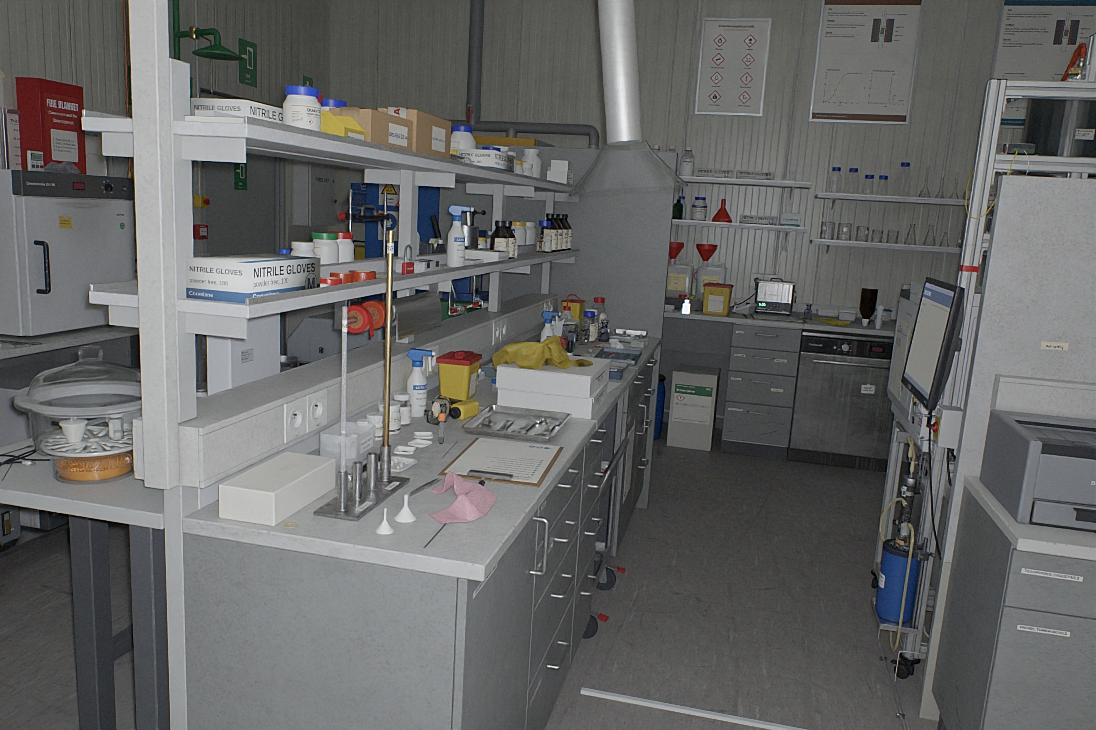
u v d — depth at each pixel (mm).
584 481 2458
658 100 5750
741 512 4306
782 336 5119
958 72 5277
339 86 6270
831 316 5526
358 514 1547
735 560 3691
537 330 4010
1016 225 2290
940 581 2496
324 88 6215
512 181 2852
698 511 4283
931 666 2545
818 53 5454
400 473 1819
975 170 2502
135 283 1572
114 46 4180
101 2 4071
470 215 4023
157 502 1568
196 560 1512
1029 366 2341
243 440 1580
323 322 2824
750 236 5758
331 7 6182
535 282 4212
